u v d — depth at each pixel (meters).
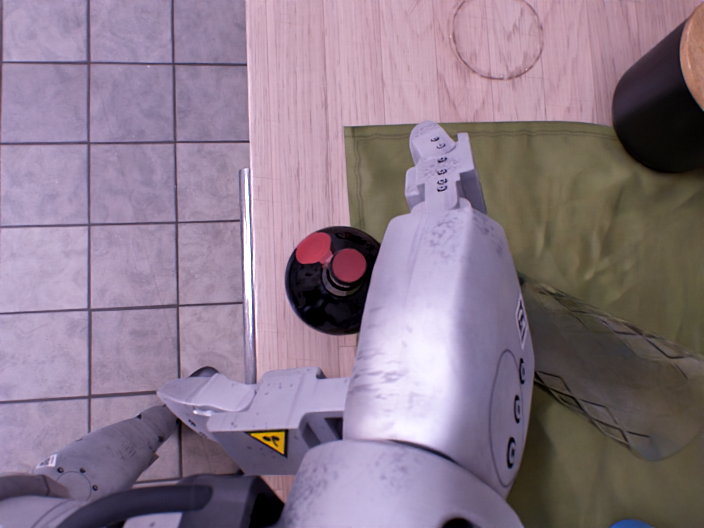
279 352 0.343
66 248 1.200
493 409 0.127
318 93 0.363
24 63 1.230
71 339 1.183
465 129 0.373
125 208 1.224
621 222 0.380
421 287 0.135
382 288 0.142
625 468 0.362
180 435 1.192
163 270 1.221
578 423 0.362
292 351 0.344
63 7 1.252
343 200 0.358
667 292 0.379
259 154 0.354
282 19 0.365
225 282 1.235
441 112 0.372
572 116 0.384
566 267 0.372
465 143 0.195
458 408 0.119
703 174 0.383
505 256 0.154
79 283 1.197
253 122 0.356
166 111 1.258
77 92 1.236
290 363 0.343
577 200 0.377
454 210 0.154
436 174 0.183
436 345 0.125
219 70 1.282
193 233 1.237
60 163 1.217
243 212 0.552
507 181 0.373
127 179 1.231
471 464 0.118
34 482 0.158
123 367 1.191
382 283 0.144
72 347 1.181
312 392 0.158
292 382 0.165
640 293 0.377
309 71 0.364
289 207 0.353
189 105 1.265
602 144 0.382
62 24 1.248
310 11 0.368
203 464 1.190
